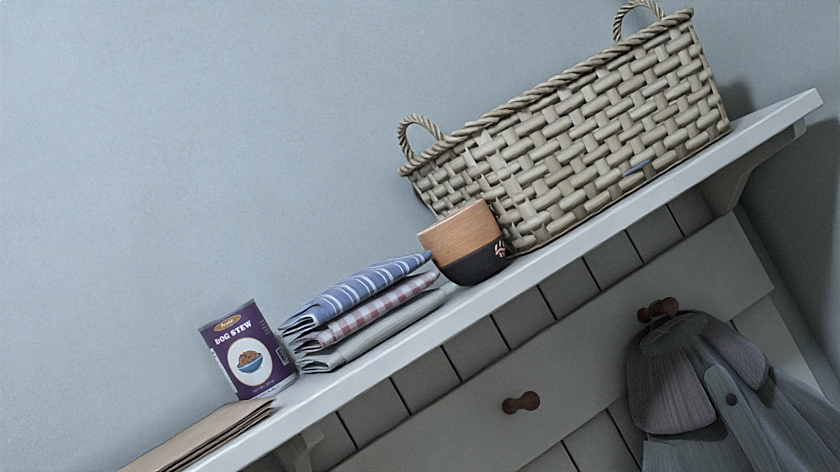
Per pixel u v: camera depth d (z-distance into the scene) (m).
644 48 1.213
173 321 1.242
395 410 1.306
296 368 1.285
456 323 1.045
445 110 1.411
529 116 1.145
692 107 1.234
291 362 1.284
